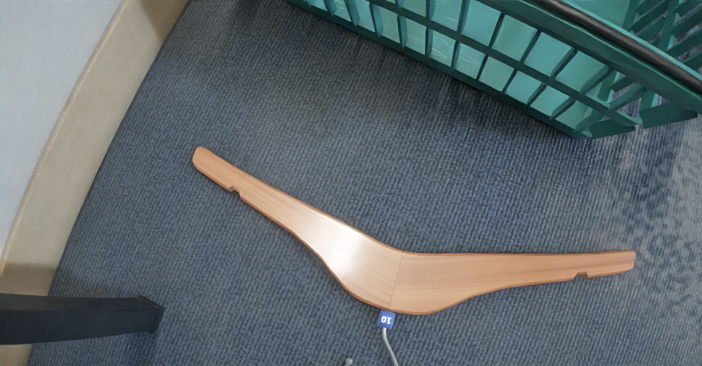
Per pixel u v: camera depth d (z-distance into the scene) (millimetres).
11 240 370
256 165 465
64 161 414
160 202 460
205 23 505
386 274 425
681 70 225
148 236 453
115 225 457
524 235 439
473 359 415
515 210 445
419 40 484
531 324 420
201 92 485
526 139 460
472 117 467
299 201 444
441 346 419
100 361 426
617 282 424
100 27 406
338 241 433
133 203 461
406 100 474
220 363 423
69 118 401
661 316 414
